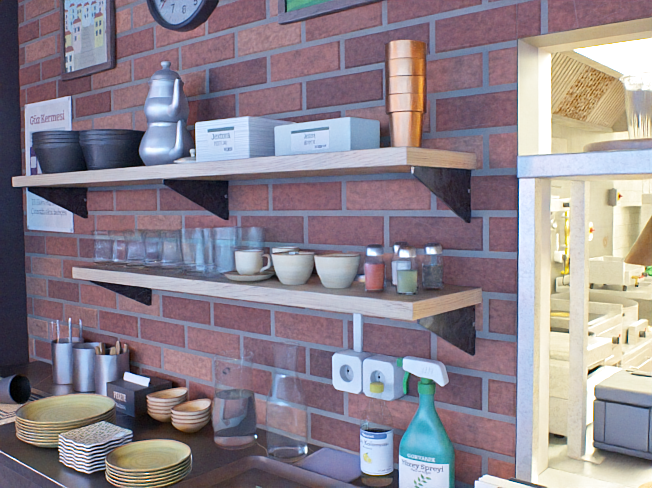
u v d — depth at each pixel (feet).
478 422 4.172
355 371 4.599
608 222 18.448
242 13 5.365
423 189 4.349
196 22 5.641
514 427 4.018
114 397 5.990
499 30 3.946
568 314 11.868
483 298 4.116
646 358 12.964
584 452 4.584
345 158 3.771
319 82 4.875
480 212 4.101
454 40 4.144
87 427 4.882
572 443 4.568
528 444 3.907
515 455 4.034
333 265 4.097
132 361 6.641
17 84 7.912
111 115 6.674
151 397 5.531
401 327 4.522
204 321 5.858
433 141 4.283
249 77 5.346
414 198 4.396
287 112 5.108
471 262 4.153
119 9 6.504
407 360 4.091
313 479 4.362
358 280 4.500
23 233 8.023
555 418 4.910
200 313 5.894
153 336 6.377
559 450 4.715
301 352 5.121
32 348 8.027
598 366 5.620
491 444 4.114
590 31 3.716
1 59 7.755
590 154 3.564
